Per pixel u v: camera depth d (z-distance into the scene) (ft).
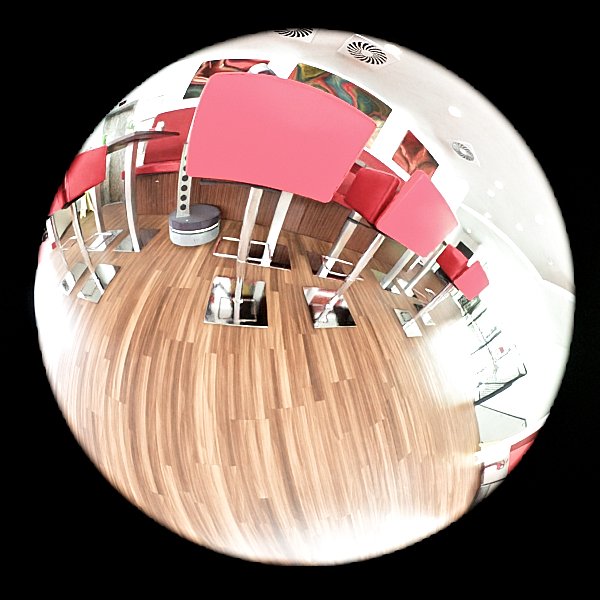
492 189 2.563
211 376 2.017
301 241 6.214
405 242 2.028
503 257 6.150
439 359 4.647
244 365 2.388
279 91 0.393
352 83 1.831
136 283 2.204
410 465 1.561
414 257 8.878
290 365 2.716
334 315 3.974
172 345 1.993
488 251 9.333
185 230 3.129
